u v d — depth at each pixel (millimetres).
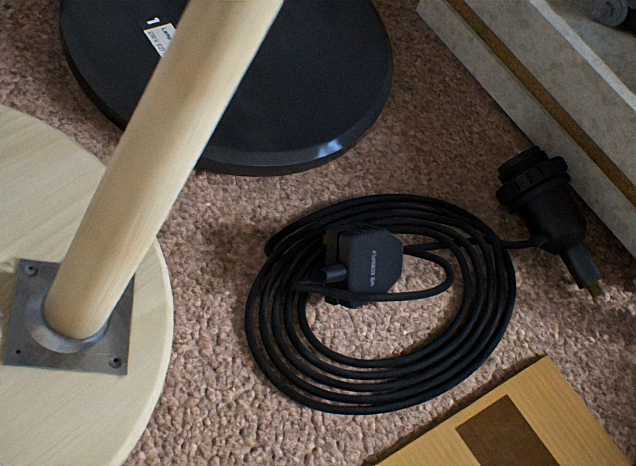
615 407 628
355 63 694
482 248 654
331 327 597
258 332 579
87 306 479
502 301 641
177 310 571
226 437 537
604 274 690
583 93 672
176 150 374
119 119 617
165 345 533
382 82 692
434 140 712
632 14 816
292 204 640
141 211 408
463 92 750
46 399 496
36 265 533
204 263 594
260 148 625
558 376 621
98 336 518
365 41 710
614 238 712
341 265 576
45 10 667
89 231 434
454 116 732
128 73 625
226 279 593
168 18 661
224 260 600
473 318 626
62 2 649
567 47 669
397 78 736
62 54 651
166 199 406
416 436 570
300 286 564
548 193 656
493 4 712
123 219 414
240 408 549
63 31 636
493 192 701
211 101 351
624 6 810
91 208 428
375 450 560
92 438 492
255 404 553
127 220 414
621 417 626
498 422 588
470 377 607
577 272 659
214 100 352
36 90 628
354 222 600
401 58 750
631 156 657
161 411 534
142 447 519
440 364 600
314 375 569
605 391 633
